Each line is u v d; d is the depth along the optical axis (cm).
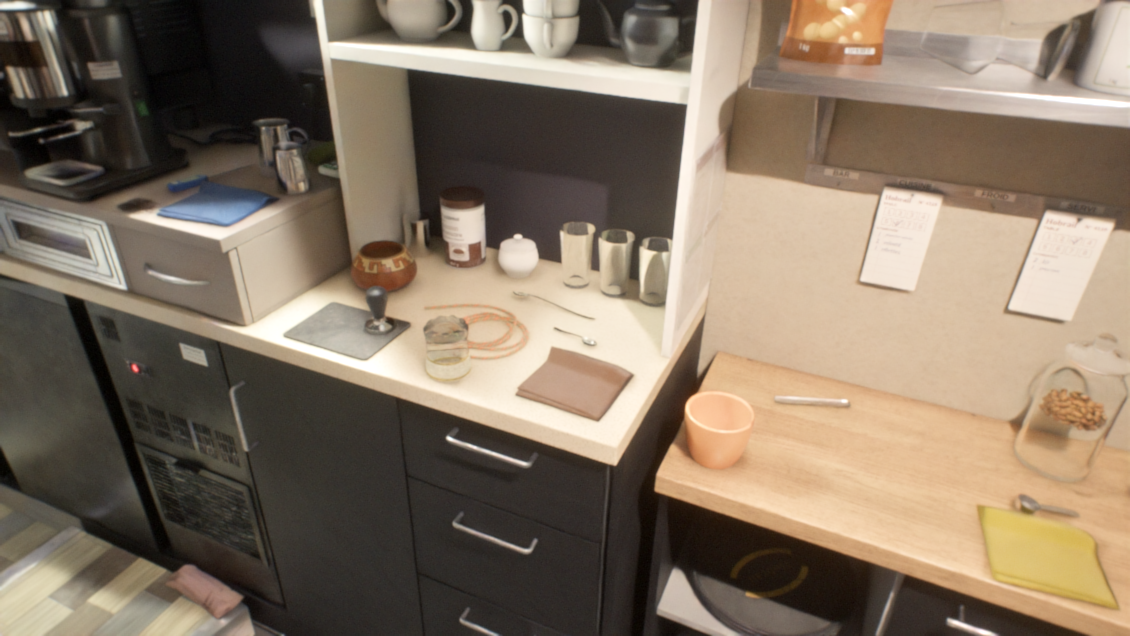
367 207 161.8
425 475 141.6
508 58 130.8
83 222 148.2
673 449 133.9
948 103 103.8
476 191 164.0
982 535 117.7
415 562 157.1
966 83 105.2
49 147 173.8
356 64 148.3
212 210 141.1
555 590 140.9
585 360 130.7
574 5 127.9
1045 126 119.2
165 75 176.8
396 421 137.7
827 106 130.8
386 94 159.0
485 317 147.8
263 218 140.5
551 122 154.8
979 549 115.2
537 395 124.1
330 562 171.7
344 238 163.2
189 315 146.6
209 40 184.2
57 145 175.2
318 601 182.7
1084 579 109.4
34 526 233.8
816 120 120.4
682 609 153.2
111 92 147.2
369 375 131.5
